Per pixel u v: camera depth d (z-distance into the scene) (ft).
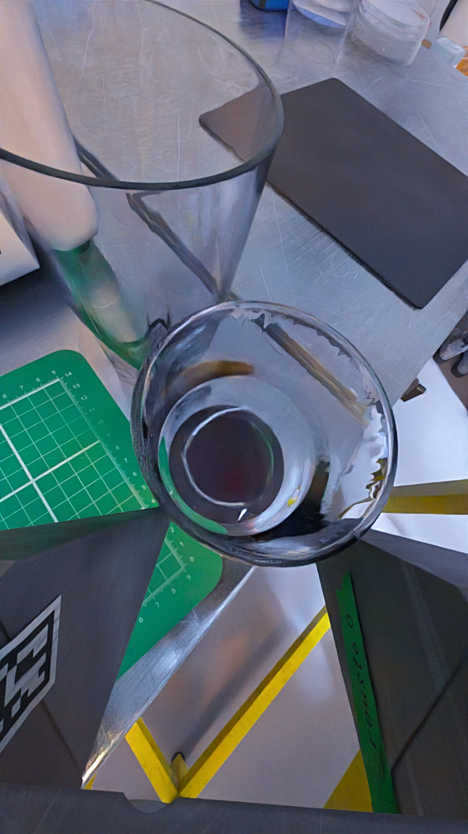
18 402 0.559
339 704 2.936
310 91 1.288
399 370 0.826
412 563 0.169
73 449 0.548
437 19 3.288
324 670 3.015
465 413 4.604
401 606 0.176
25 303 0.644
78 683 0.198
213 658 2.872
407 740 0.164
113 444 0.565
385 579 0.196
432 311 0.942
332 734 2.840
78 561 0.191
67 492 0.521
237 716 2.445
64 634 0.179
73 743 0.194
